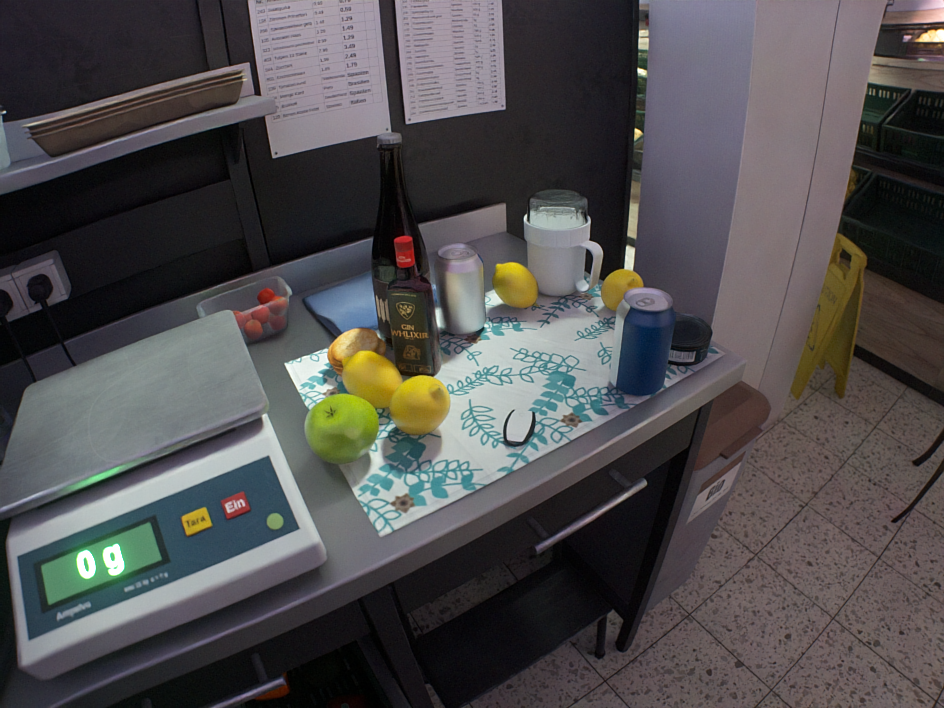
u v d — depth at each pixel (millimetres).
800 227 1235
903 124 1863
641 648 1173
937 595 1140
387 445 553
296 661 482
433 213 985
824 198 1253
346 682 944
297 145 776
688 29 923
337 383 649
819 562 1303
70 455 384
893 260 1738
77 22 519
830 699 974
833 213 1329
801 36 889
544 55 941
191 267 778
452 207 1001
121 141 485
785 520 1448
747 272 1168
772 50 859
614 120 1113
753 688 1036
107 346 714
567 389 618
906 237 1812
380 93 807
